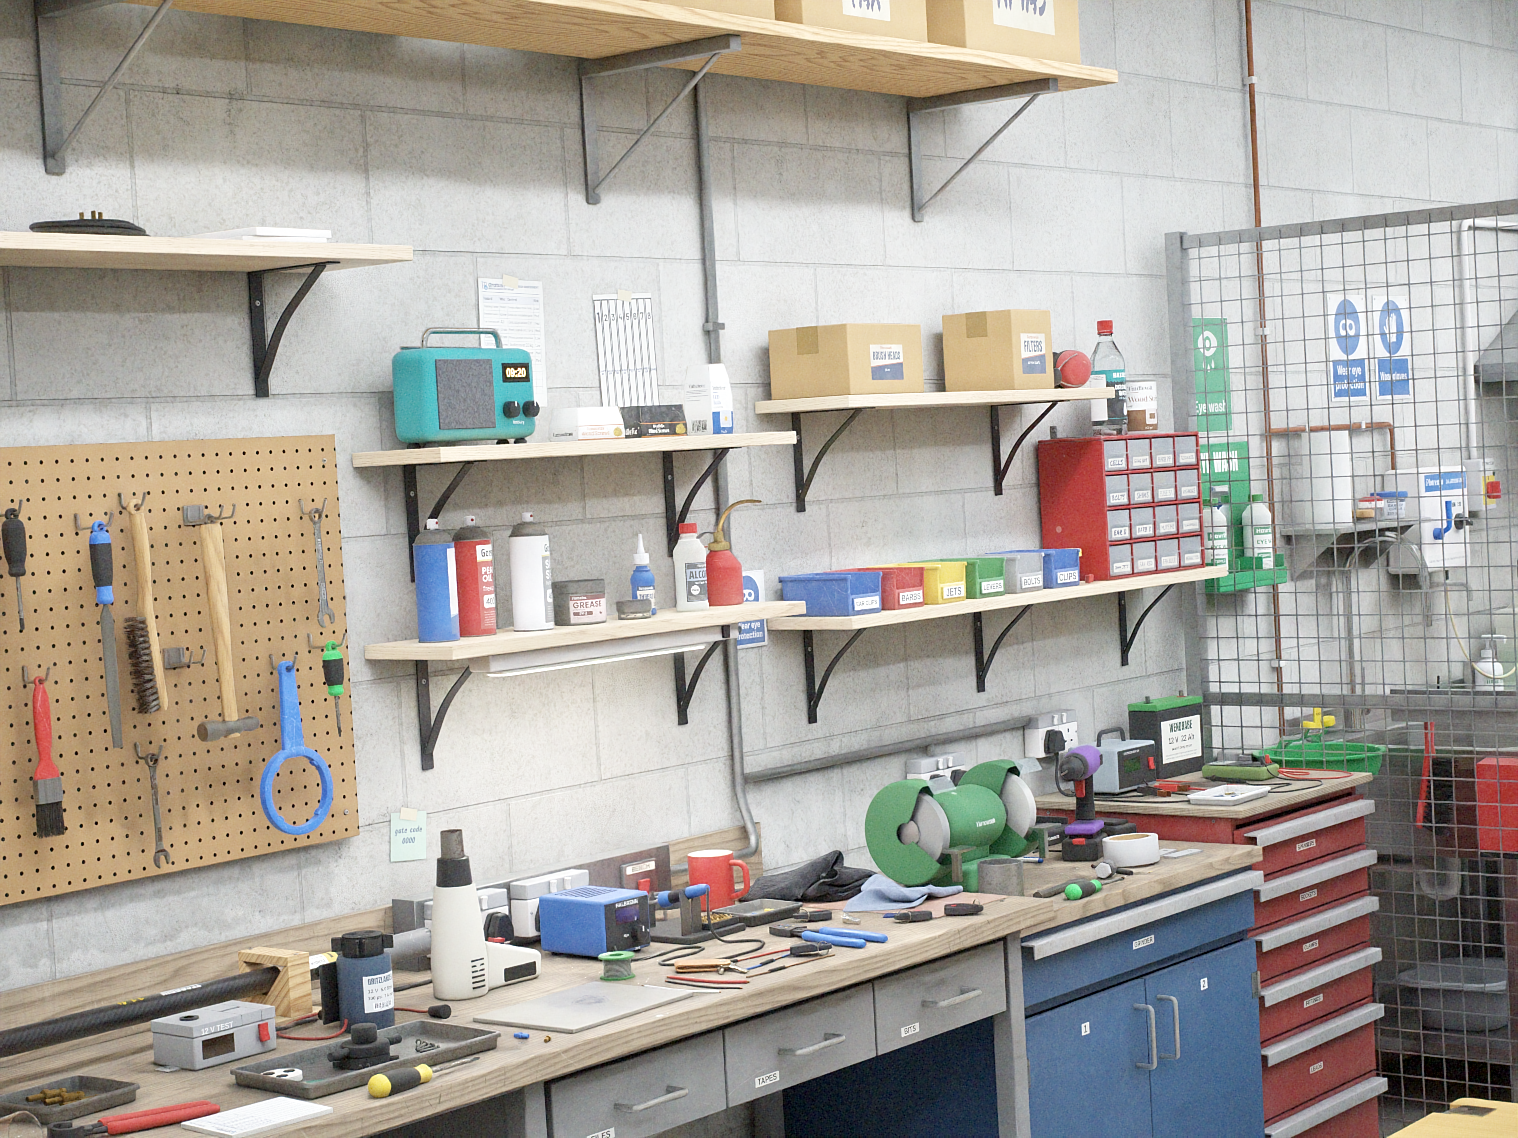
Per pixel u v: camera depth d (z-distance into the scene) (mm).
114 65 3749
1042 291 5594
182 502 3800
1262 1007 5260
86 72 3712
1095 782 5489
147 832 3743
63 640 3638
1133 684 5853
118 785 3705
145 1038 3695
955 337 5220
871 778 5102
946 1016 4252
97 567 3613
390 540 4143
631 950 4114
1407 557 6778
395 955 3924
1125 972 4822
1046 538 5549
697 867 4466
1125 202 5859
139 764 3734
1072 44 5072
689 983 3850
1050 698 5593
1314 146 6555
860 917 4335
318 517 3957
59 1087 3365
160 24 3813
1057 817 5389
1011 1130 4412
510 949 3928
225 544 3859
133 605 3730
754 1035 3877
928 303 5273
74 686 3651
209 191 3877
